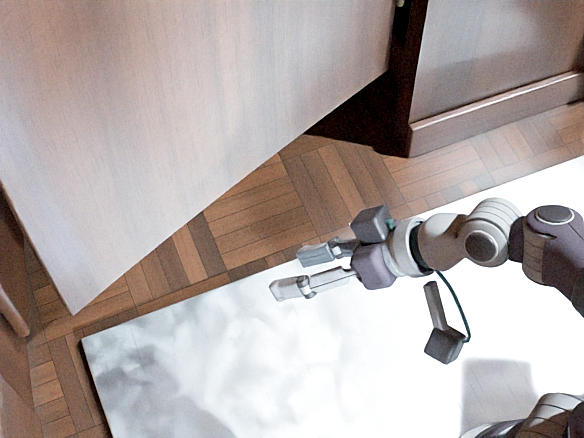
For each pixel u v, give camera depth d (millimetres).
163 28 649
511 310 1043
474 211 644
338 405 954
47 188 657
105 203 742
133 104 683
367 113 1175
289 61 837
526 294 1057
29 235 675
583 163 1165
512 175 1160
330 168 1124
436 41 977
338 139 1148
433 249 658
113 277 835
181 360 950
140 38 634
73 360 944
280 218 1078
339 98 975
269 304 1001
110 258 808
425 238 658
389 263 679
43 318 962
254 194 1089
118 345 945
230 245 1049
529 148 1186
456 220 665
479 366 1002
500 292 1053
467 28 985
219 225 1060
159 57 670
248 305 996
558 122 1215
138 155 737
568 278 600
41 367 932
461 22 969
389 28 954
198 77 733
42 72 565
